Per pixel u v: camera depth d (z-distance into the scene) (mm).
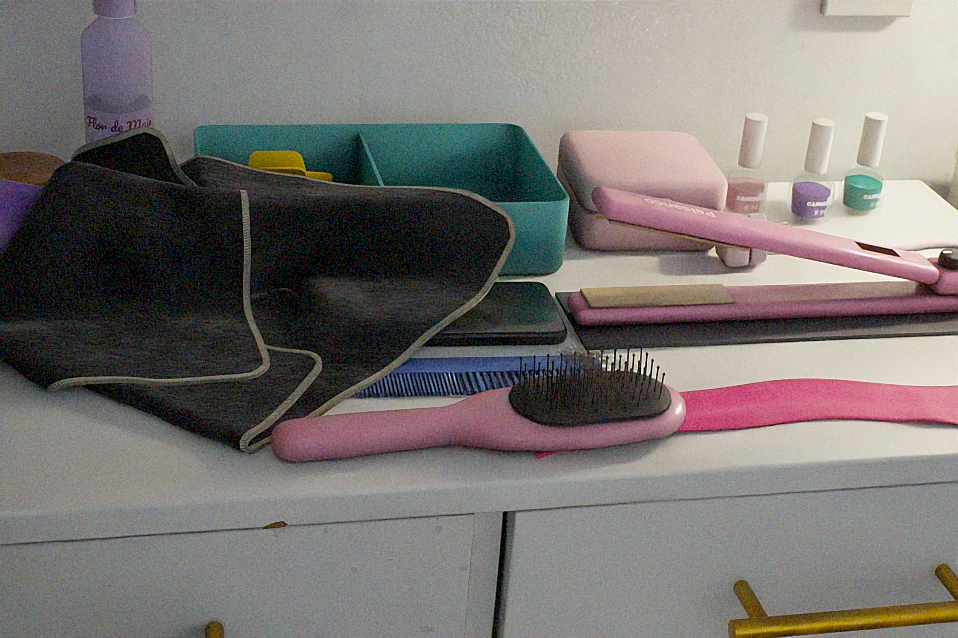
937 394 918
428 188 999
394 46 1117
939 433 881
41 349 860
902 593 911
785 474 841
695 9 1155
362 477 797
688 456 839
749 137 1118
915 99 1232
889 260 986
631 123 1188
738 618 892
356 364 890
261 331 926
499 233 986
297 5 1088
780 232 967
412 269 981
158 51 1082
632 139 1120
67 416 829
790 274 1061
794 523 867
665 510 843
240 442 804
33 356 852
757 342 964
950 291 1005
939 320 1006
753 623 842
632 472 821
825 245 972
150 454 802
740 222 960
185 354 885
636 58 1163
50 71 1072
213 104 1108
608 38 1150
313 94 1121
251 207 956
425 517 811
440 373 894
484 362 909
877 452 857
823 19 1182
